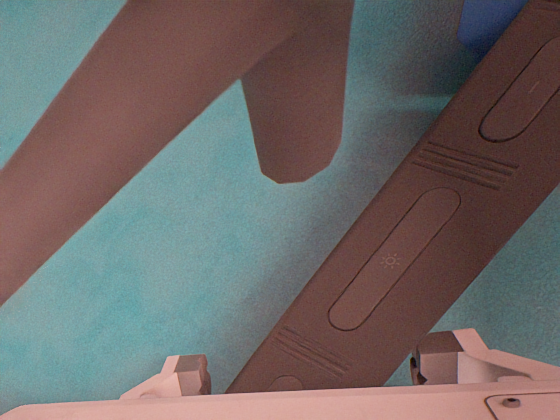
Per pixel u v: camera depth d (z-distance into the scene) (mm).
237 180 266
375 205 170
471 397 122
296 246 250
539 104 156
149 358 274
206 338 262
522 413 114
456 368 157
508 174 157
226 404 144
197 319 265
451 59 235
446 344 159
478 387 125
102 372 284
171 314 272
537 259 214
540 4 160
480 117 162
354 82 250
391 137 240
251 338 252
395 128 240
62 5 330
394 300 164
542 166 155
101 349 286
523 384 122
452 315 222
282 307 248
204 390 193
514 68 161
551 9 159
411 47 243
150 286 279
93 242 298
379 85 245
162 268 277
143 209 287
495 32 197
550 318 210
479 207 159
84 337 292
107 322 287
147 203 286
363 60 250
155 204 284
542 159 155
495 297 217
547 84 156
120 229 291
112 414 157
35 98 330
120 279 287
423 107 237
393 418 122
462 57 234
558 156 154
